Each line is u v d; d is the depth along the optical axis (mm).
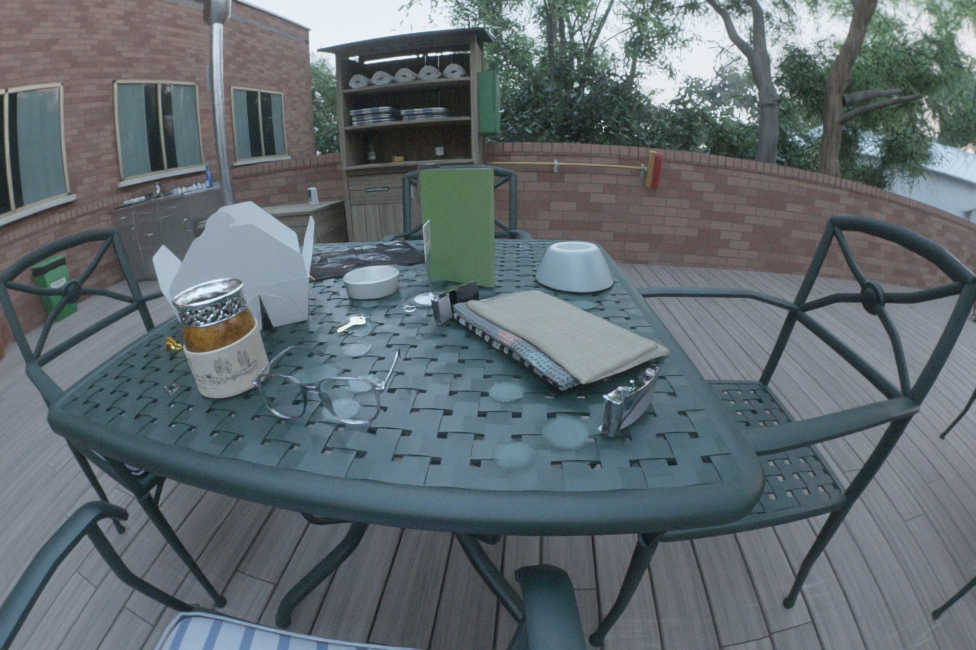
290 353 495
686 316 2345
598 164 3053
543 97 5311
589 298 656
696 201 3127
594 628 731
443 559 930
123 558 744
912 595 506
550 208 3321
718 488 269
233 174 3437
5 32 1152
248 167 3388
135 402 369
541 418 369
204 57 4774
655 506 261
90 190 3279
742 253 3257
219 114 1344
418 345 511
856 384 1512
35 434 1109
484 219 660
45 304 2400
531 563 914
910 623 434
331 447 330
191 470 286
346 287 667
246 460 305
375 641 704
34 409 1278
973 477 734
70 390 371
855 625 529
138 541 819
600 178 3161
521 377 443
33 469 914
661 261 3397
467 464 315
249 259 501
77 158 2951
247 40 5711
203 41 4623
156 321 2427
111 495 950
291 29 6997
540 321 510
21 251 2106
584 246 717
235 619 385
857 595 606
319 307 650
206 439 325
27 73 1737
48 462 987
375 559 919
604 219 3305
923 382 399
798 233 3086
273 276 530
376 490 284
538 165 3176
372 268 732
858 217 617
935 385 1365
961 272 337
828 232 718
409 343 516
